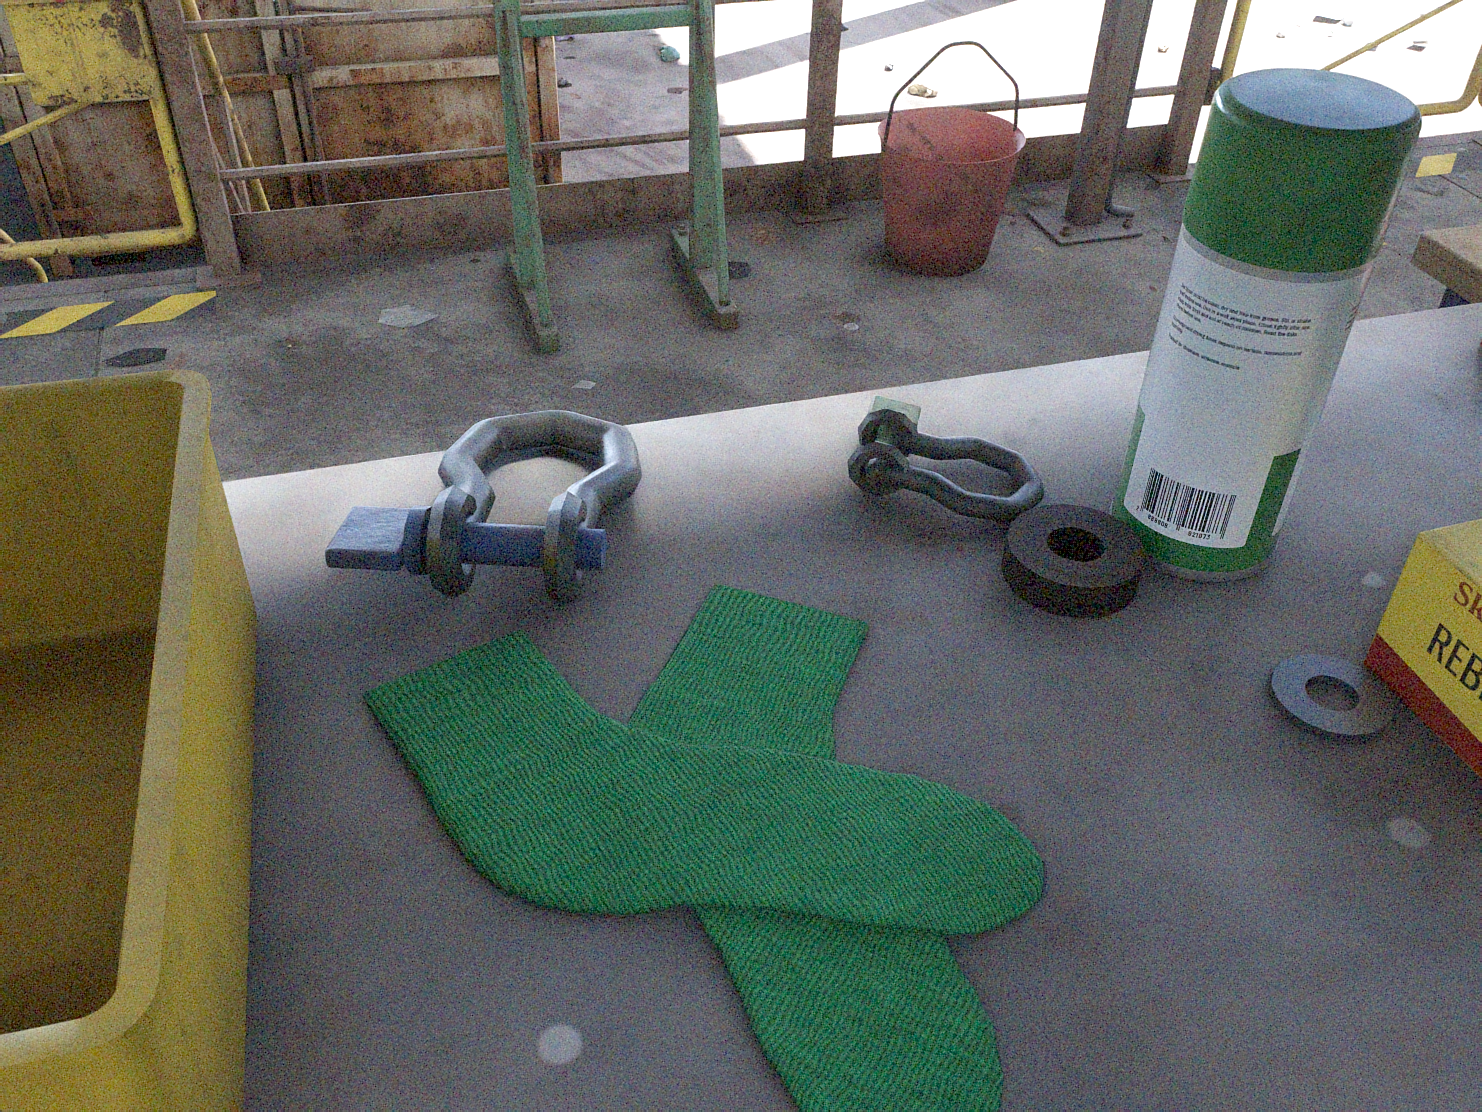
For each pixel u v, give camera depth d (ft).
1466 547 1.450
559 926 1.279
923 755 1.462
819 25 8.802
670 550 1.733
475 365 7.943
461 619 1.620
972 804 1.394
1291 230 1.417
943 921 1.270
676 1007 1.214
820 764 1.418
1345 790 1.437
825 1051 1.171
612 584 1.677
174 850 0.944
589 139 8.901
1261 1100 1.159
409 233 9.029
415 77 23.063
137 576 1.539
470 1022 1.198
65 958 1.227
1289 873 1.349
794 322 8.440
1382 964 1.269
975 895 1.299
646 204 9.394
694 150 8.198
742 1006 1.217
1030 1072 1.173
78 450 1.427
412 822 1.374
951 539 1.765
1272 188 1.403
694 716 1.485
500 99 23.922
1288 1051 1.196
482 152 8.728
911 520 1.796
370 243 8.994
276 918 1.280
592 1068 1.166
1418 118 1.399
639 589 1.671
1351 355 2.167
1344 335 1.525
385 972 1.236
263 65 22.471
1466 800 1.431
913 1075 1.155
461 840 1.346
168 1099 0.904
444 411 7.544
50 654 1.538
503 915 1.288
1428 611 1.476
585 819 1.364
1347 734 1.484
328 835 1.359
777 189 9.615
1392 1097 1.164
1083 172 9.347
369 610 1.629
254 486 1.822
